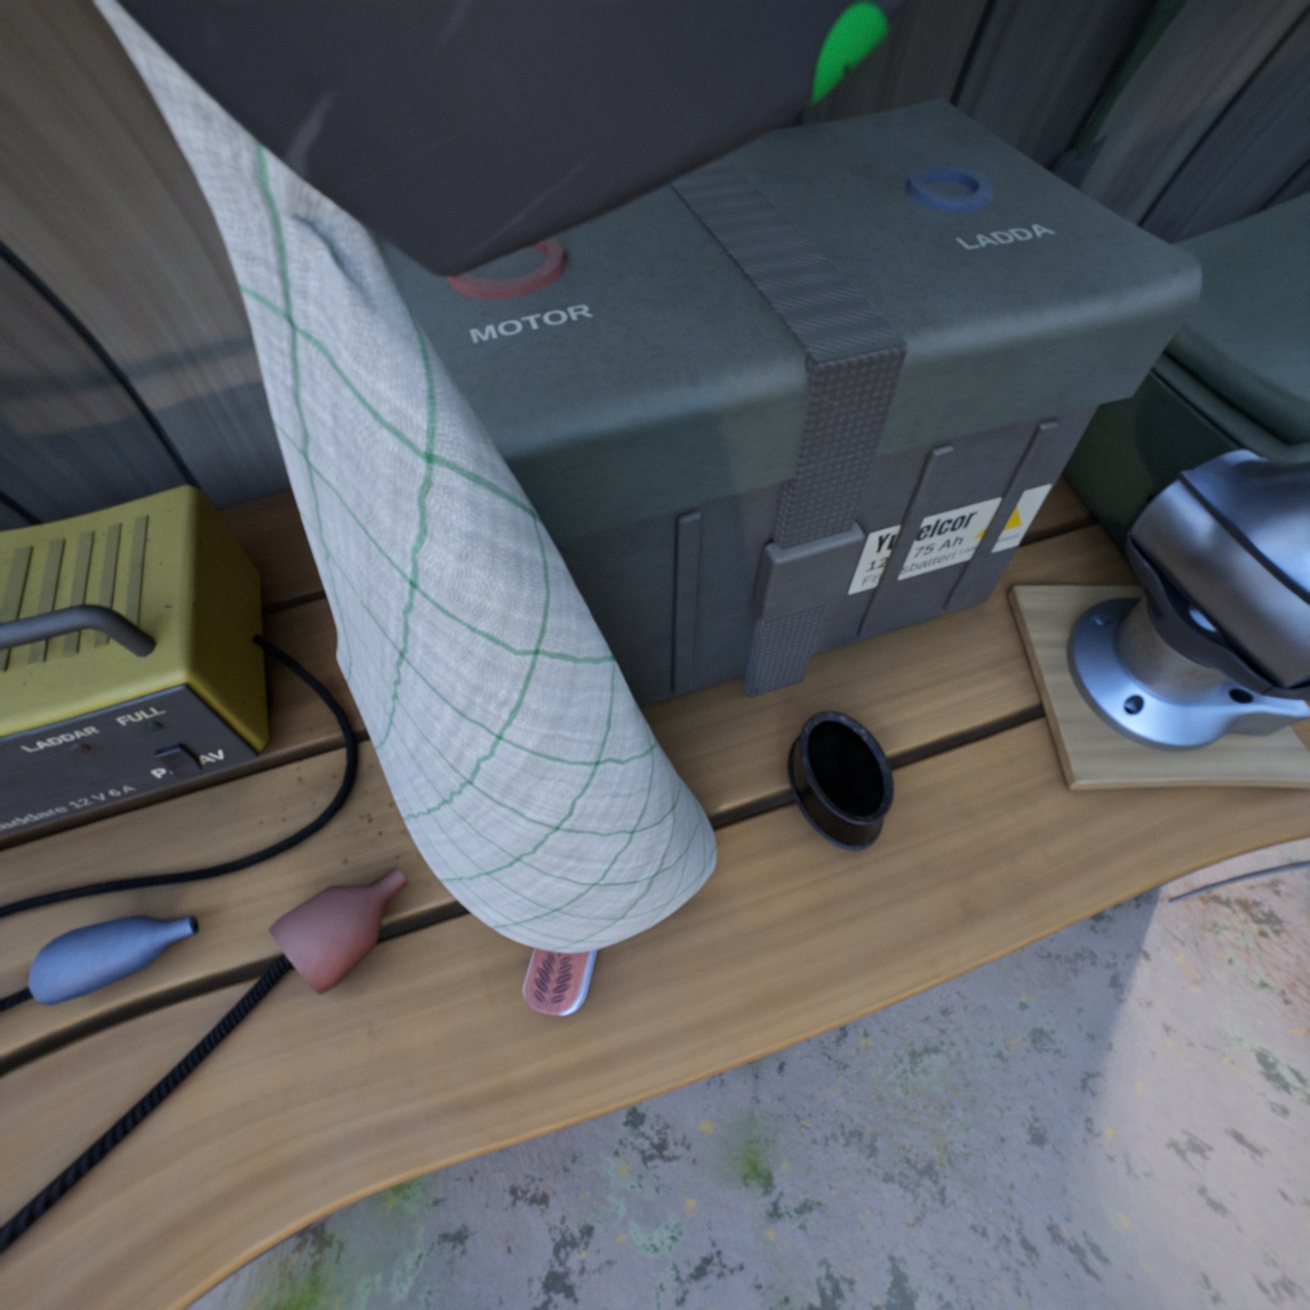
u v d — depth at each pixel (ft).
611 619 1.142
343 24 0.220
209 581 1.307
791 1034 1.141
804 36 0.232
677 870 0.994
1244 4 1.709
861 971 1.189
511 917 0.981
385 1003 1.179
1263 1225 3.117
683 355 0.836
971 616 1.563
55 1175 1.081
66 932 1.170
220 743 1.291
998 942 1.203
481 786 0.680
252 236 0.333
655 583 1.102
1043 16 1.523
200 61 0.237
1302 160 2.088
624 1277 2.957
